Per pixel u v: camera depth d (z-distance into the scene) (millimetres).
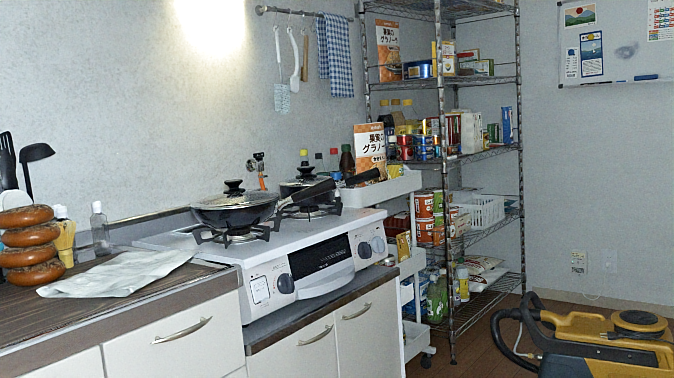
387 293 1569
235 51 1780
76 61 1369
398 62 2205
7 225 1047
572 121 2687
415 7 2453
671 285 2532
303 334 1282
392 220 2398
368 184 1864
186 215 1627
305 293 1280
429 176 2848
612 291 2700
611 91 2556
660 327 1613
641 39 2436
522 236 2881
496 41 2857
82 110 1386
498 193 2987
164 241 1376
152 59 1540
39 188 1309
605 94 2575
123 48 1469
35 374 806
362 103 2352
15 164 1243
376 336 1530
